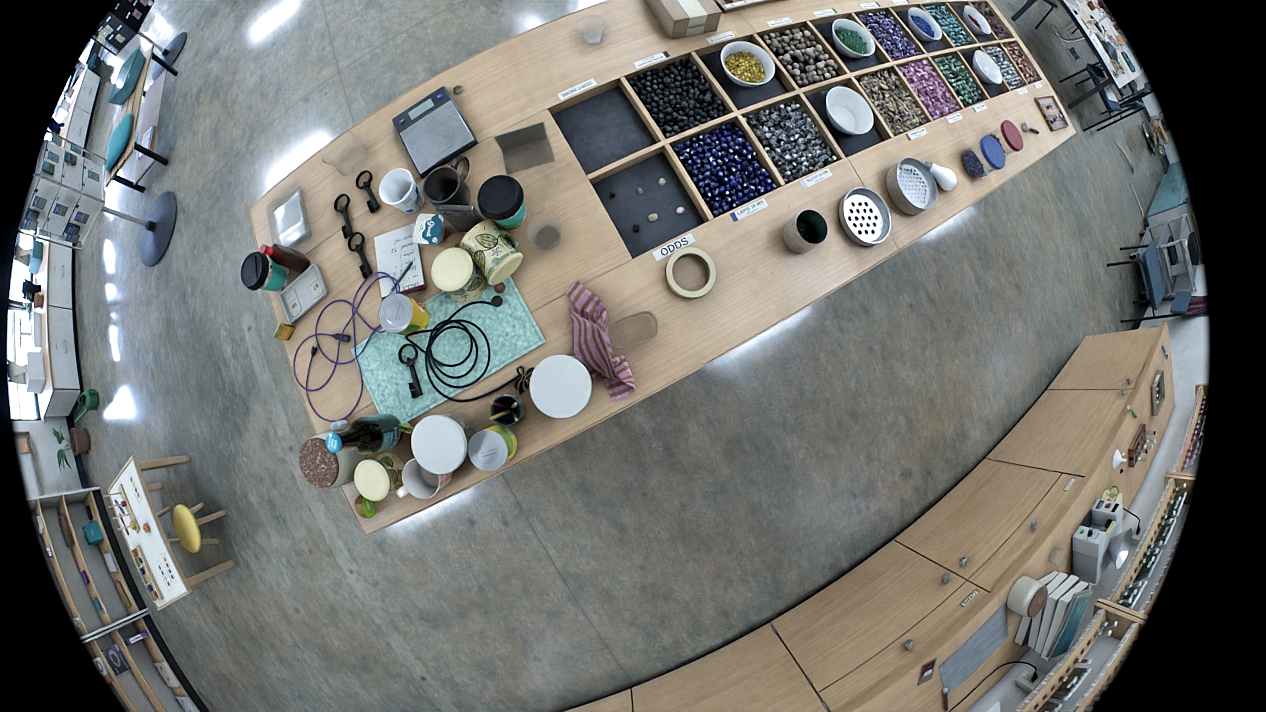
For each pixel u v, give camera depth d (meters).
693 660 1.844
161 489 1.881
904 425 1.907
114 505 1.269
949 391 1.914
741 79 1.067
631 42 1.063
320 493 1.892
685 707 1.438
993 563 1.144
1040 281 1.944
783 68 1.062
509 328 1.022
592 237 1.036
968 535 1.394
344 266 1.034
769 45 1.087
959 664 0.967
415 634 1.857
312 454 0.882
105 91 2.077
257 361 1.923
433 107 1.028
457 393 1.015
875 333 1.928
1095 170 1.998
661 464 1.902
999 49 1.097
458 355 1.019
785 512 1.890
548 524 1.889
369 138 1.051
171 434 1.900
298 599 1.860
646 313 0.966
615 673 1.850
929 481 1.892
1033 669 0.833
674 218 1.077
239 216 1.963
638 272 1.032
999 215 1.962
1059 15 2.110
